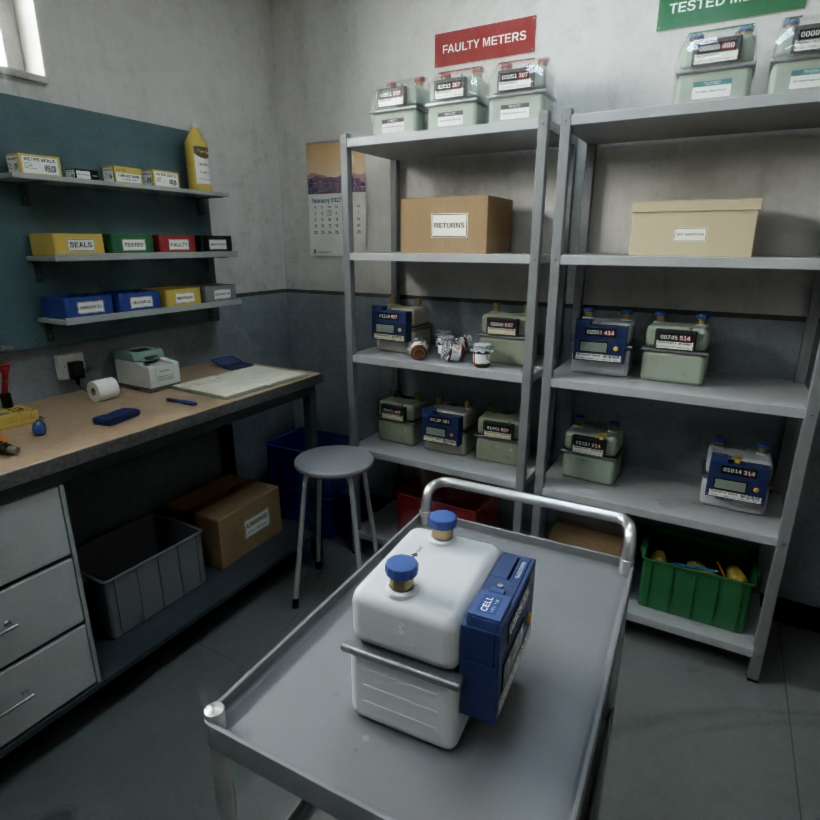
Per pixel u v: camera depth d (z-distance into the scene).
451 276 2.451
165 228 2.219
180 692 1.790
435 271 2.483
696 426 2.108
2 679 1.391
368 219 2.585
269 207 2.744
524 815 0.593
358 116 2.479
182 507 2.240
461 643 0.625
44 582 1.449
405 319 2.246
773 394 1.724
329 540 2.707
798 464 1.614
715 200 1.617
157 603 1.934
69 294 1.919
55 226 1.857
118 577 1.775
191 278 2.361
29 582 1.415
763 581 2.127
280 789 1.472
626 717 1.697
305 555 2.577
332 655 0.824
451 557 0.735
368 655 0.667
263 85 2.599
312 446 2.373
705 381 1.885
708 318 1.818
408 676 0.657
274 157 2.725
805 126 1.690
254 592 2.303
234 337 2.667
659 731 1.648
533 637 0.863
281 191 2.790
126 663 1.708
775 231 1.838
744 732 1.644
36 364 1.902
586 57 1.983
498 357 2.139
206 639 2.028
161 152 2.156
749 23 1.738
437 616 0.625
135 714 1.705
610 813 1.410
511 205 2.157
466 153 2.229
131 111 2.065
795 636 2.047
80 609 1.548
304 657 0.820
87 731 1.645
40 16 1.761
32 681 1.458
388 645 0.661
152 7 2.077
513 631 0.659
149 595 1.899
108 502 2.212
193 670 1.882
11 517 1.356
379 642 0.666
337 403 2.955
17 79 1.731
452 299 2.476
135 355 2.007
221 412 1.855
